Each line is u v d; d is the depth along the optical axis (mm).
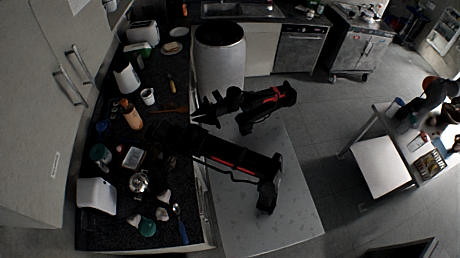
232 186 913
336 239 1680
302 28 2170
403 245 1191
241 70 1851
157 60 1358
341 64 2694
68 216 566
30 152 241
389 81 3317
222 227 798
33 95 258
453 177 2321
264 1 2263
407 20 4355
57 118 347
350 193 1974
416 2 4002
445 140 1486
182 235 743
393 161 1992
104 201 654
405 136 1407
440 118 1656
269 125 1147
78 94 407
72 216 593
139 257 1124
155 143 555
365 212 1872
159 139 510
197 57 1622
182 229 758
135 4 1418
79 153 755
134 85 1103
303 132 2323
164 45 1417
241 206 867
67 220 551
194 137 493
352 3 2608
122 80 1017
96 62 559
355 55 2603
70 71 405
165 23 1650
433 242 932
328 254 1589
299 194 944
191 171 945
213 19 1815
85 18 452
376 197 1719
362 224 1793
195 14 1843
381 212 1891
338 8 2409
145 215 775
